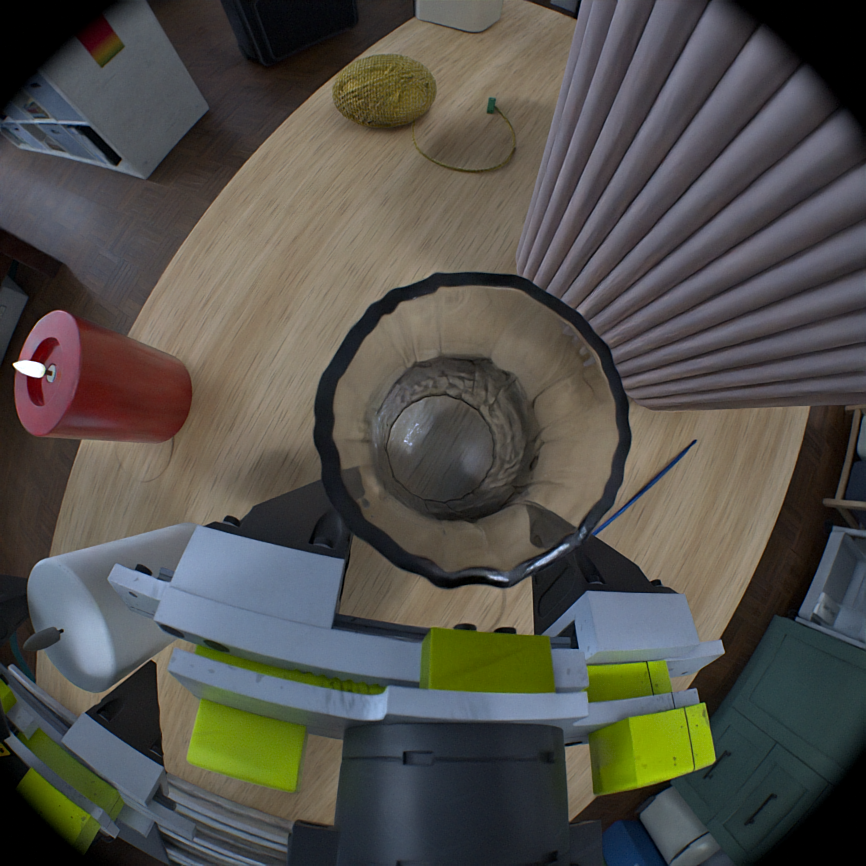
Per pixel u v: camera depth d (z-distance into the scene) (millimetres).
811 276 73
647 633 100
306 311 288
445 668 74
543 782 61
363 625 104
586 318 223
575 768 274
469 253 290
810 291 79
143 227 1049
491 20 291
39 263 925
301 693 73
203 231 291
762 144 56
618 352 222
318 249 290
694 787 783
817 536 1019
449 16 283
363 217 291
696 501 284
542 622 132
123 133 805
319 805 271
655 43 55
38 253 895
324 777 273
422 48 301
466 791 57
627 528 283
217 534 97
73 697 272
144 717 120
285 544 104
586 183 131
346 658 81
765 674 853
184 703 275
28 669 974
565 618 117
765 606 1009
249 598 87
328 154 294
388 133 295
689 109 67
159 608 76
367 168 293
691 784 805
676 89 64
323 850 52
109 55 505
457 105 297
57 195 1060
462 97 298
